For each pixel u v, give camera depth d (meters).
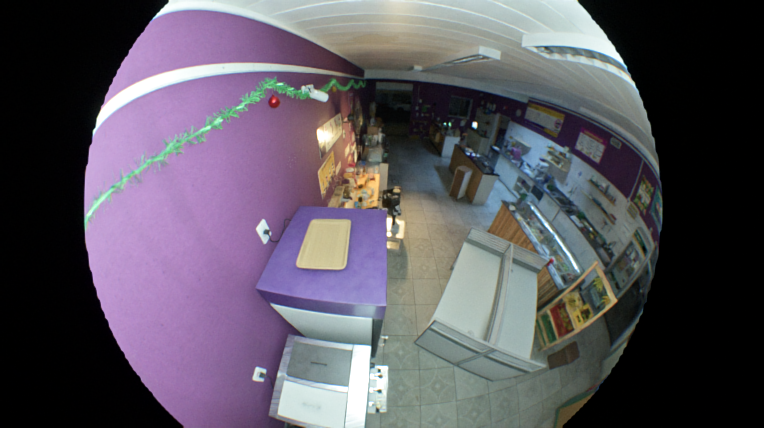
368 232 1.022
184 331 0.332
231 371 0.482
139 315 0.181
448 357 1.691
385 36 1.137
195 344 0.358
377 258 0.880
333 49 1.586
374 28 0.942
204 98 0.414
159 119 0.268
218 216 0.560
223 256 0.580
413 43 1.307
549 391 1.031
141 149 0.230
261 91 0.641
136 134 0.202
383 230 1.037
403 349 1.985
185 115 0.358
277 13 0.535
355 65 3.099
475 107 7.956
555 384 1.073
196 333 0.380
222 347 0.482
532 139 4.492
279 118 0.925
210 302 0.482
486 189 4.228
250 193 0.751
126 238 0.195
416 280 2.831
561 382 1.041
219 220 0.565
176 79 0.271
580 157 2.746
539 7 0.224
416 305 2.485
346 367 0.837
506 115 5.721
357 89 3.616
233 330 0.572
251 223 0.766
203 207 0.486
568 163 3.163
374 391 0.892
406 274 2.925
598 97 0.738
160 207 0.316
